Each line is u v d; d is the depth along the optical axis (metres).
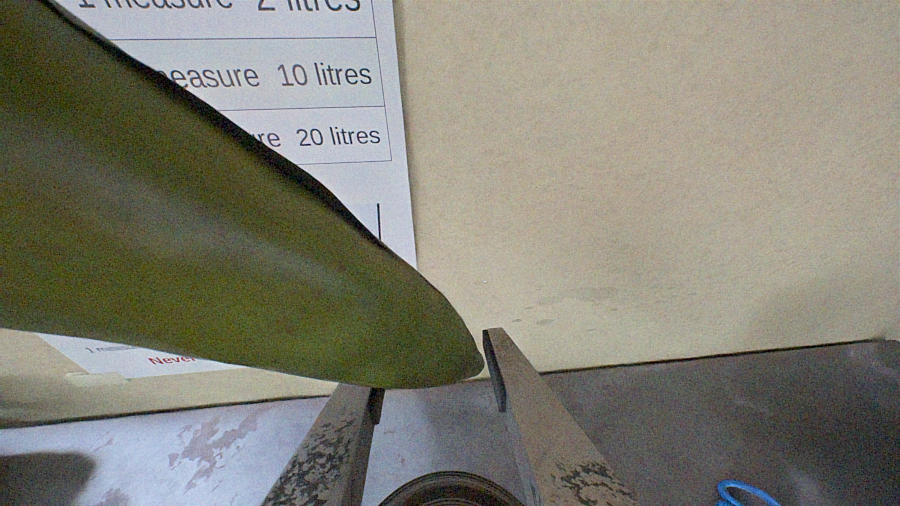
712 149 0.204
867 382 0.348
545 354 0.340
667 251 0.259
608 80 0.171
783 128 0.200
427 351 0.074
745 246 0.265
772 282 0.301
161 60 0.142
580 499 0.060
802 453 0.292
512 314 0.290
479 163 0.193
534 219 0.224
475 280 0.257
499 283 0.262
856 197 0.243
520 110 0.176
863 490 0.270
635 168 0.207
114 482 0.275
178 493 0.269
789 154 0.212
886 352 0.378
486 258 0.243
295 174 0.054
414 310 0.067
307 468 0.069
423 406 0.328
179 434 0.306
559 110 0.178
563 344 0.331
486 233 0.228
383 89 0.158
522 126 0.181
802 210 0.246
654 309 0.309
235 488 0.272
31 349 0.254
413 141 0.180
